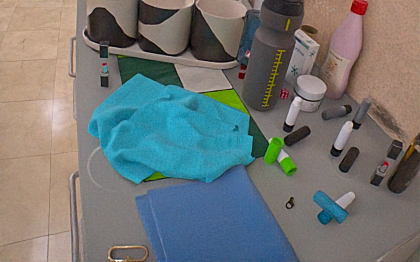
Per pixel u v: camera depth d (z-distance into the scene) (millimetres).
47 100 1636
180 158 436
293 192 444
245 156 469
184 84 631
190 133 494
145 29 665
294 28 525
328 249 366
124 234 341
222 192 414
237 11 748
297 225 394
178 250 328
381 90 613
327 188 458
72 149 1396
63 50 2078
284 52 540
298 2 519
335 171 492
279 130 562
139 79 613
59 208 1122
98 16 640
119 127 461
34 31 2199
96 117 463
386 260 410
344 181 475
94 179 400
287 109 620
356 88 675
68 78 1840
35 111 1543
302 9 523
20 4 2504
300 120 596
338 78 654
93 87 568
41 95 1657
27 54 1946
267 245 347
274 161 484
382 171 461
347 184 470
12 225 1016
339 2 722
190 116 520
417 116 535
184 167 425
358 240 381
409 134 548
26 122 1462
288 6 508
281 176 468
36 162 1279
